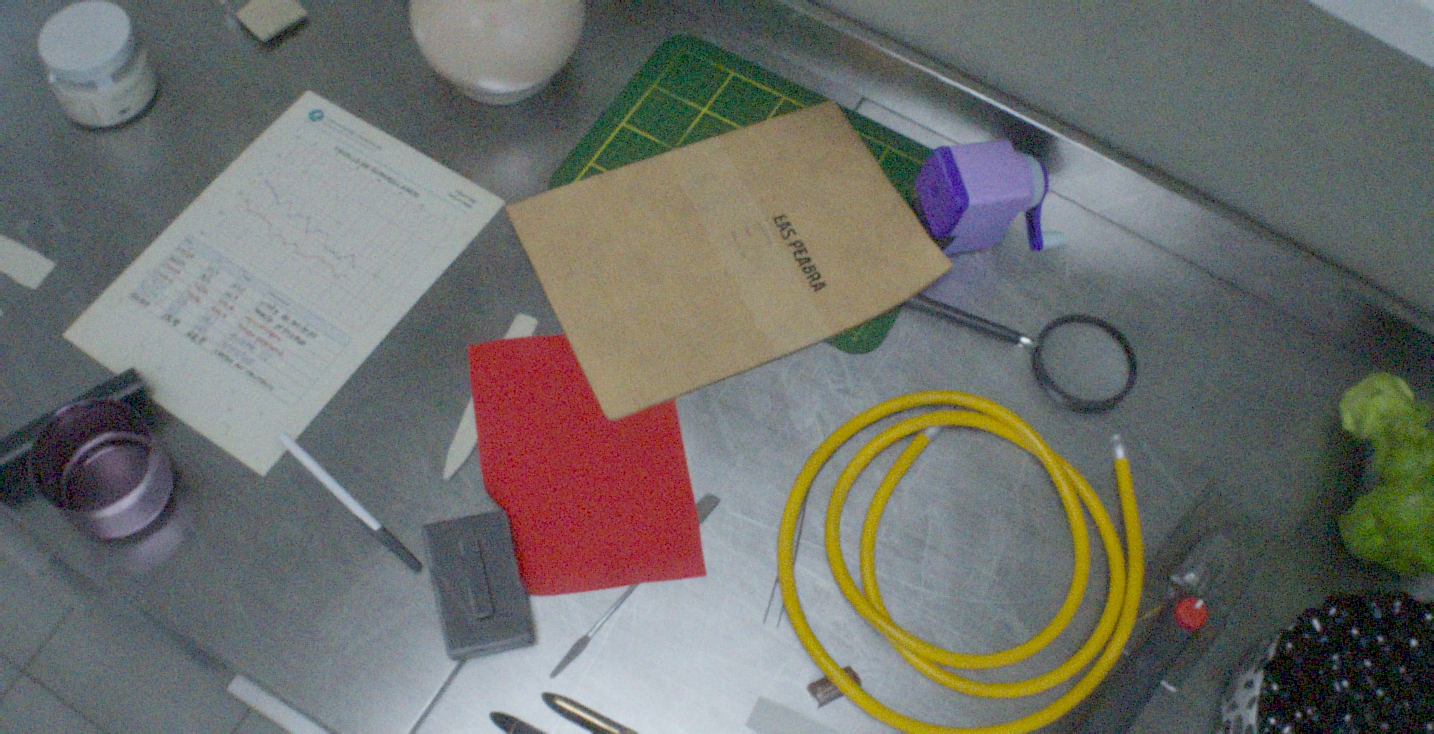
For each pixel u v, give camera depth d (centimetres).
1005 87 109.0
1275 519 100.3
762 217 107.9
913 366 103.7
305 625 89.9
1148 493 100.4
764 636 92.7
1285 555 98.9
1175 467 101.6
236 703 172.9
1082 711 92.0
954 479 99.5
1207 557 95.1
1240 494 101.0
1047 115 109.0
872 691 91.5
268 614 90.0
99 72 101.9
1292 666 86.1
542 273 103.7
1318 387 106.2
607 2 118.3
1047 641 93.1
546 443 97.9
